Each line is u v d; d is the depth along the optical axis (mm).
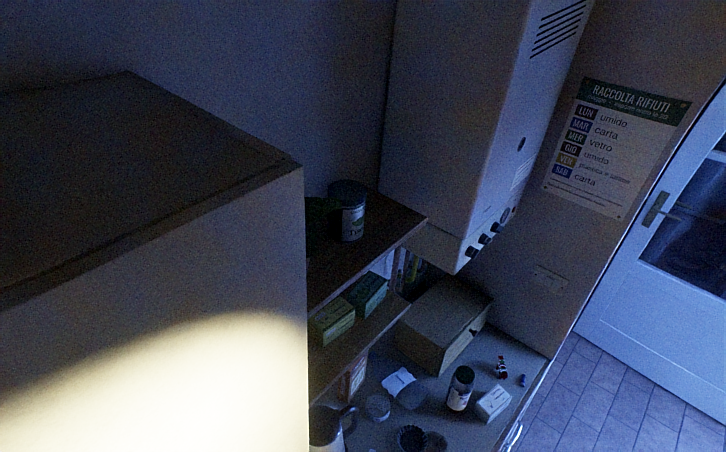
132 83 587
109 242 358
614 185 1301
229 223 421
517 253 1627
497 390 1568
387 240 1033
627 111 1195
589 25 1166
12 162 430
